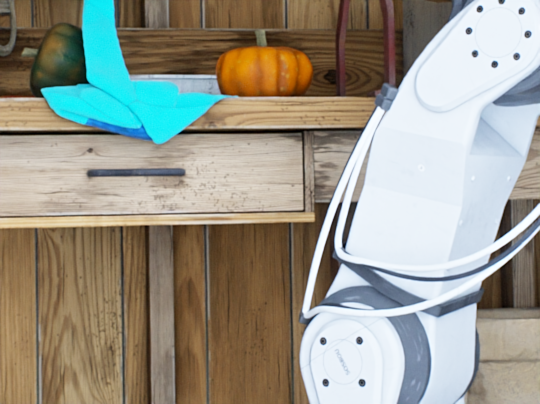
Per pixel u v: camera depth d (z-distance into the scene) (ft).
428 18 7.370
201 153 6.012
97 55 5.896
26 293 7.746
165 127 5.751
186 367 7.890
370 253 4.858
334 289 4.930
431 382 4.760
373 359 4.667
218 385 7.919
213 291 7.921
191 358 7.895
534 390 6.607
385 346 4.678
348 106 5.979
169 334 7.670
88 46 5.925
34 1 7.774
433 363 4.751
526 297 8.017
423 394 4.744
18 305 7.738
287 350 7.989
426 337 4.737
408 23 7.731
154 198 5.976
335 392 4.740
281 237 7.991
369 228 4.860
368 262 4.760
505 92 4.559
